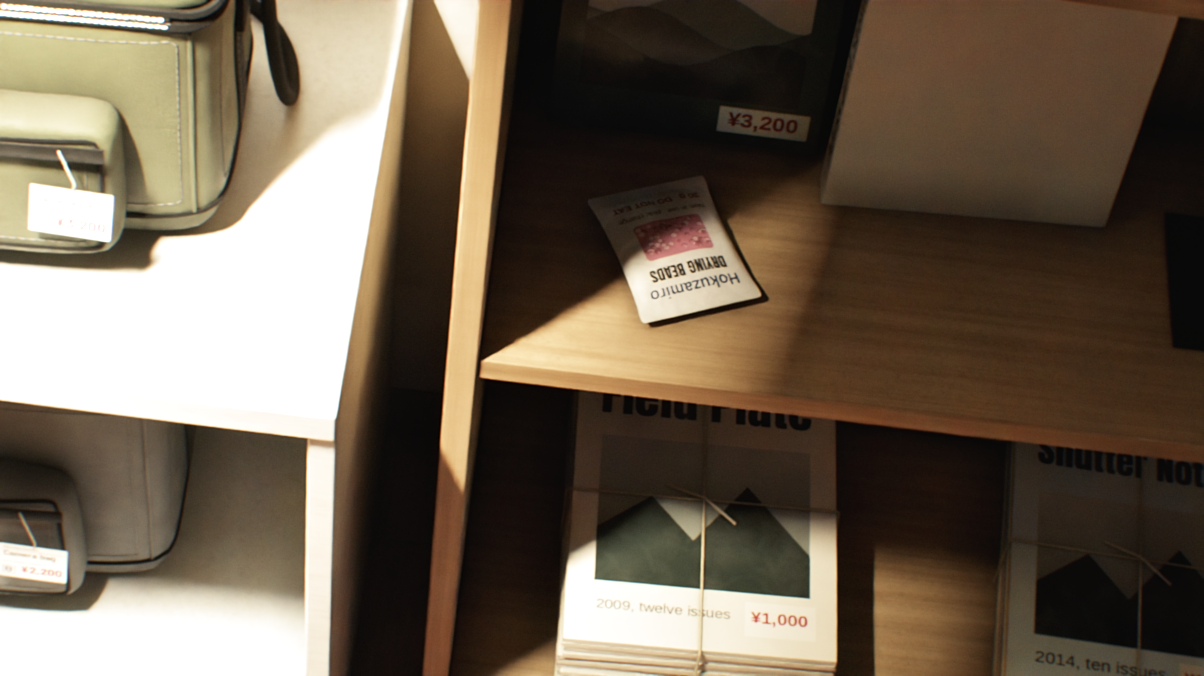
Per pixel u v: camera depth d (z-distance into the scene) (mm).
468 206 1682
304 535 2174
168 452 2019
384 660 2238
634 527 2129
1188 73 1953
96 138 1633
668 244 1854
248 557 2156
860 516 2247
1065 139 1856
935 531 2245
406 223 2168
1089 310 1880
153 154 1687
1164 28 1771
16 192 1664
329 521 1787
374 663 2235
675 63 1895
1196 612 2143
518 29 1813
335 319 1738
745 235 1892
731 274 1850
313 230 1781
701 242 1859
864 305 1864
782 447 2189
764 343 1835
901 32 1781
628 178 1914
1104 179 1887
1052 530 2179
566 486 2223
